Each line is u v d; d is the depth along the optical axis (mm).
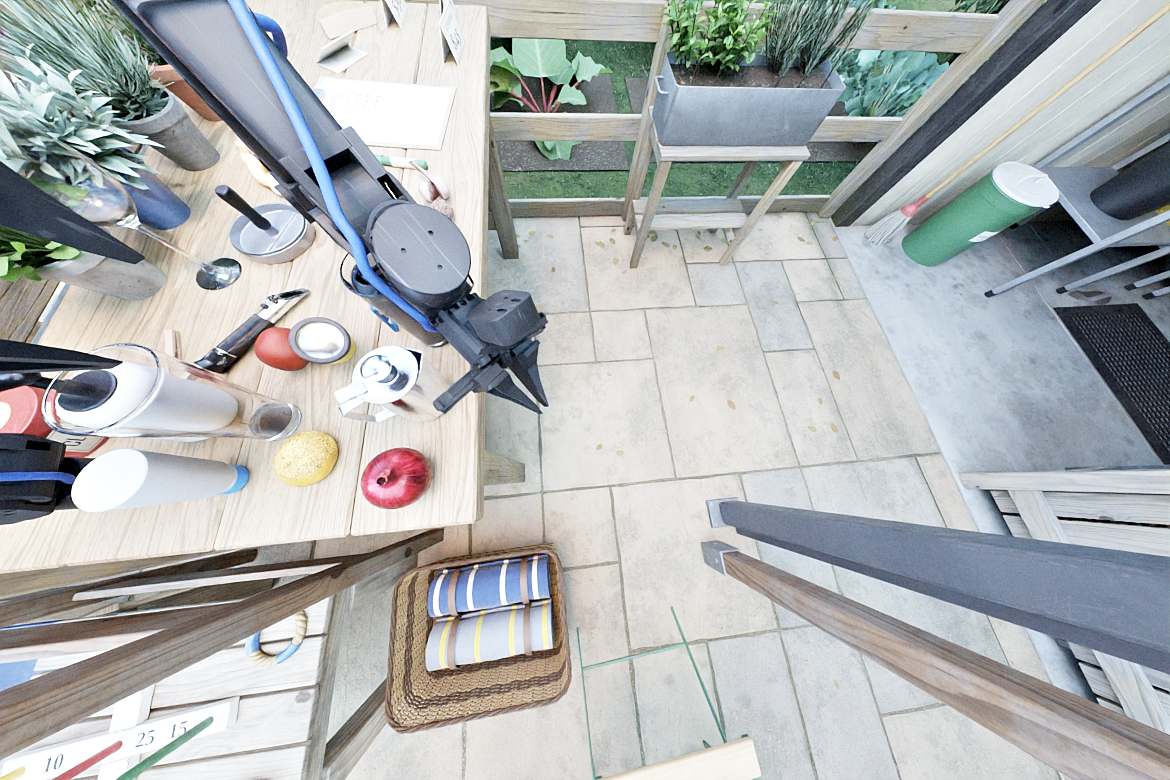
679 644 924
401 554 793
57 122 358
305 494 370
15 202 141
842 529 627
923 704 990
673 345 1387
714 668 990
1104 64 1065
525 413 1238
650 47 2326
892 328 1493
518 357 309
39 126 355
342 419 403
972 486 1214
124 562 518
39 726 249
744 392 1330
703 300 1483
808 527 717
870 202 1554
